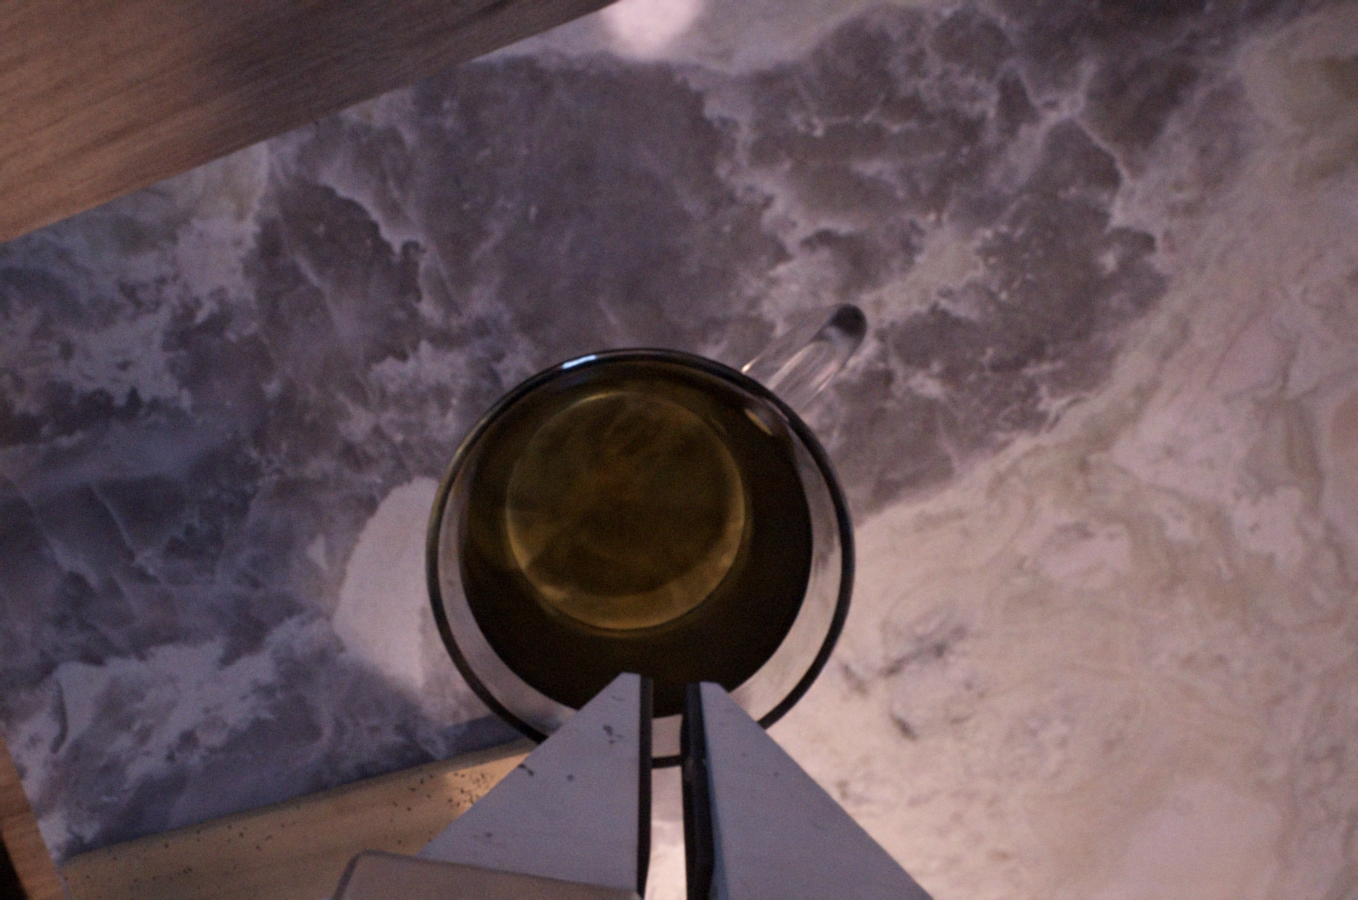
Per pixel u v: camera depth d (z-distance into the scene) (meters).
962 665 0.243
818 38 0.222
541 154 0.234
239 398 0.255
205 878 0.268
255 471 0.258
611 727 0.098
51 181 1.056
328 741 0.269
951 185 0.224
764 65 0.225
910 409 0.234
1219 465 0.227
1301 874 0.241
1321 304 0.218
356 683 0.265
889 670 0.245
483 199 0.238
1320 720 0.234
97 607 0.270
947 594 0.240
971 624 0.241
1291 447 0.224
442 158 0.237
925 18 0.219
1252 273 0.219
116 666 0.273
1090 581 0.235
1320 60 0.210
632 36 0.227
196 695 0.271
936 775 0.249
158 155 1.036
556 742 0.095
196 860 0.268
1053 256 0.224
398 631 0.260
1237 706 0.236
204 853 0.267
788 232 0.230
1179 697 0.237
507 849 0.077
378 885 0.068
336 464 0.254
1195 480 0.228
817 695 0.249
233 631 0.266
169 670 0.271
